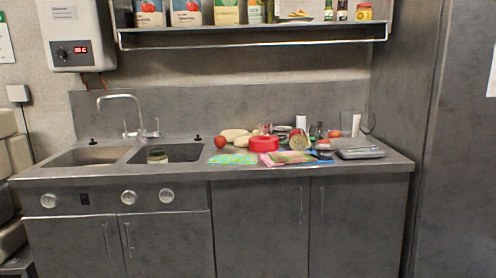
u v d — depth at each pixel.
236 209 1.392
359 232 1.443
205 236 1.426
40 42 1.720
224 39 1.743
